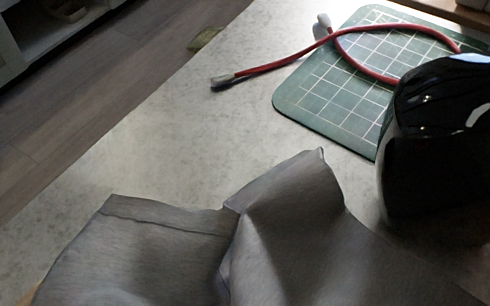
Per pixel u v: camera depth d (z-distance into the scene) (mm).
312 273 300
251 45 478
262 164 369
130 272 304
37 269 310
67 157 1504
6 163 1490
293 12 519
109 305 265
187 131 395
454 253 314
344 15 513
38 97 1703
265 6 528
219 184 356
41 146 1538
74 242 318
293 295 277
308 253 310
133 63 1834
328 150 379
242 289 246
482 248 316
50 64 1835
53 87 1740
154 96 426
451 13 517
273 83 437
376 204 342
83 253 310
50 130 1588
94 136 1567
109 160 374
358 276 297
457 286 294
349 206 341
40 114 1642
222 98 424
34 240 325
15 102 1687
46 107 1666
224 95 427
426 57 457
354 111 406
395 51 464
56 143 1547
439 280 293
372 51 464
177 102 421
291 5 528
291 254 302
